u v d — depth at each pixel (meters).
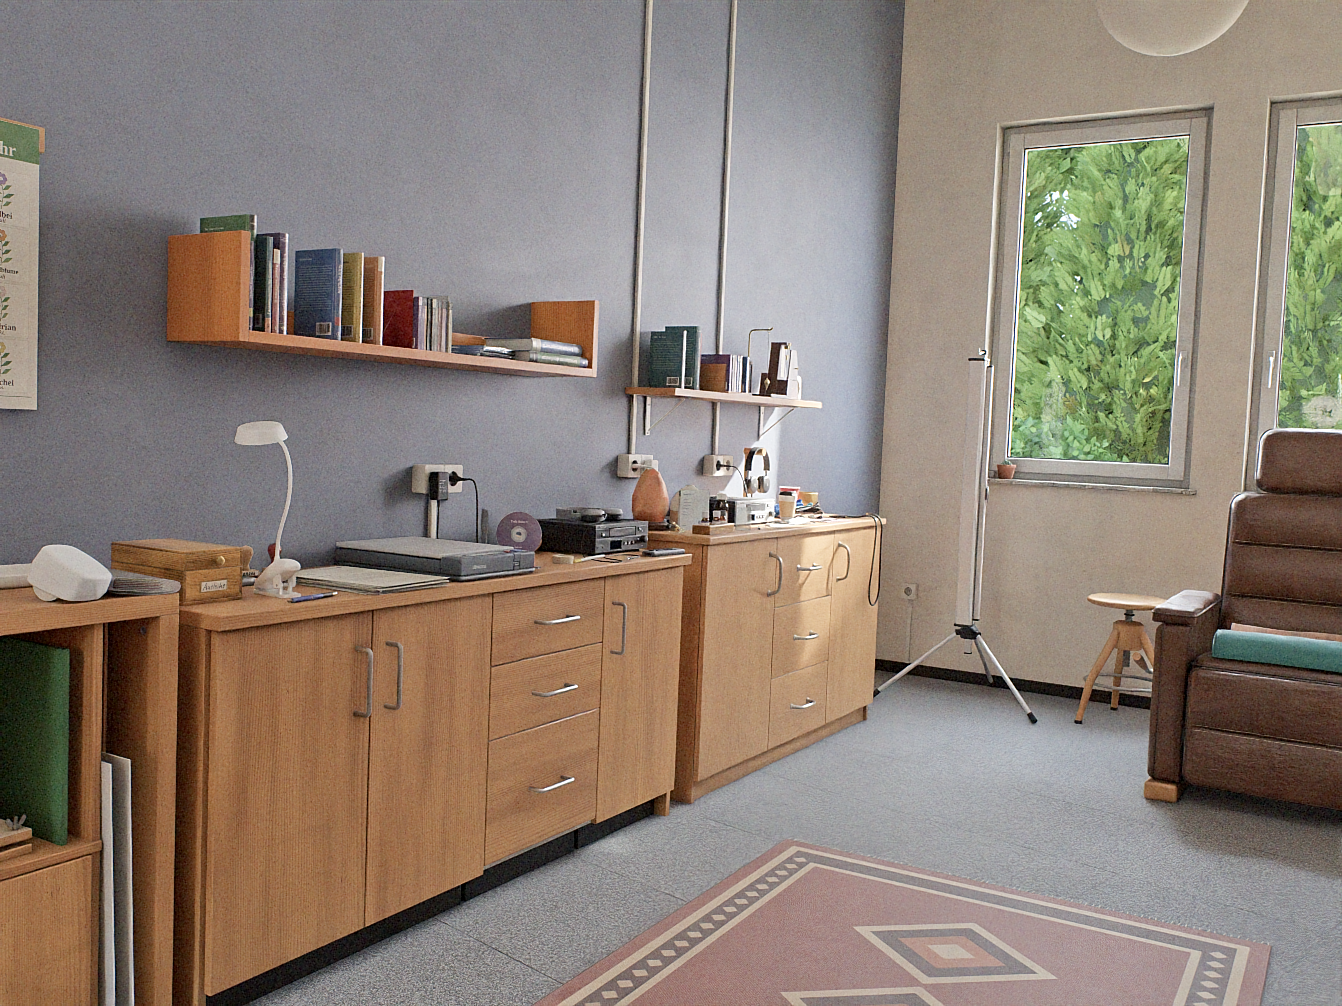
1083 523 5.323
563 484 3.624
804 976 2.480
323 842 2.338
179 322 2.418
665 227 4.017
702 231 4.224
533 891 2.889
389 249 2.952
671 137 4.013
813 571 4.214
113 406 2.352
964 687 5.507
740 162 4.425
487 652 2.724
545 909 2.784
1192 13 3.757
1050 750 4.430
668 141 3.998
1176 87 5.078
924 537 5.701
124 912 2.009
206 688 2.108
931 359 5.660
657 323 4.013
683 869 3.074
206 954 2.135
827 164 5.064
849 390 5.415
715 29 4.211
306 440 2.769
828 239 5.121
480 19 3.178
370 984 2.380
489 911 2.760
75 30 2.237
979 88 5.508
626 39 3.754
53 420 2.250
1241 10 3.837
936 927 2.758
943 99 5.596
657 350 3.905
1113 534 5.259
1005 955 2.622
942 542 5.657
